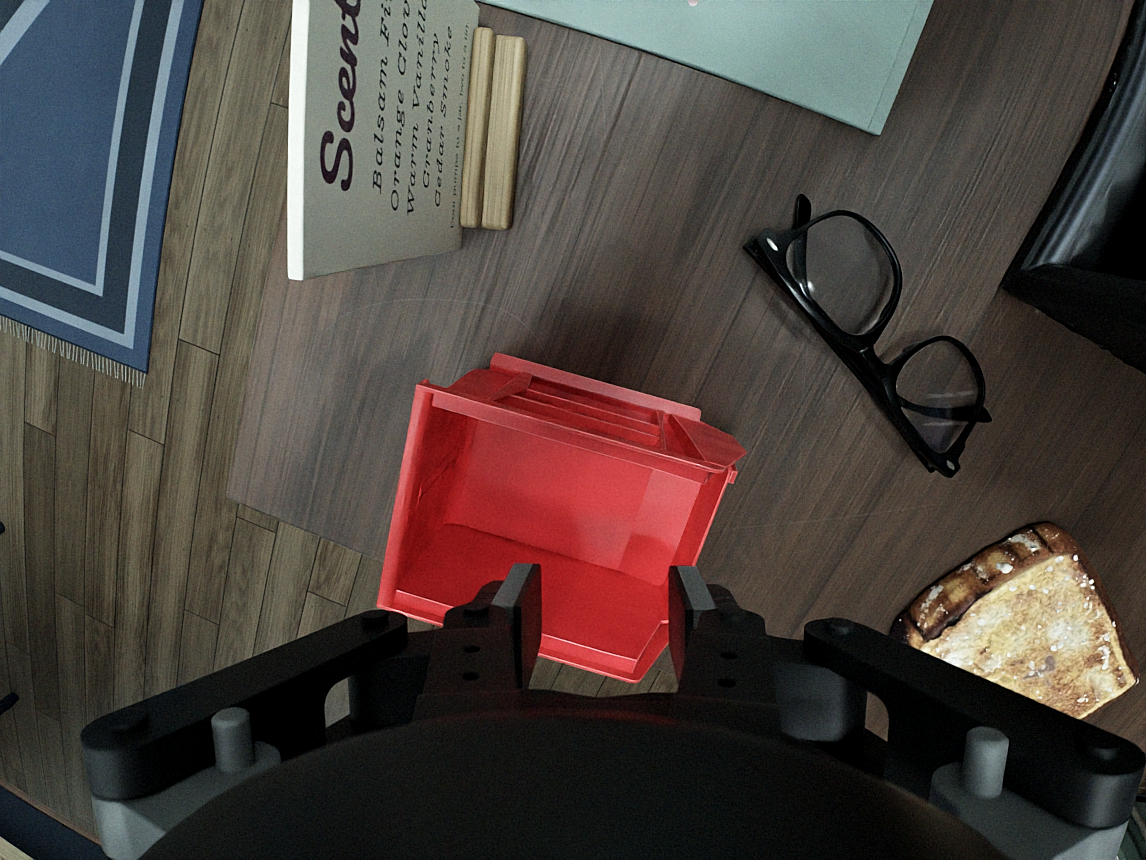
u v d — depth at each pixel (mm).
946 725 80
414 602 276
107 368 1393
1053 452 283
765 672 82
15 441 1510
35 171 1255
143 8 1114
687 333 289
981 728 73
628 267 283
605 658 272
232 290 1290
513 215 282
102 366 1392
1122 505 286
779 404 294
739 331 286
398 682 113
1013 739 70
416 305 302
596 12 247
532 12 250
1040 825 62
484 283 294
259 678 92
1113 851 59
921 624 301
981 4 227
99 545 1579
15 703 1891
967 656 297
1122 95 217
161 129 1192
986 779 69
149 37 1132
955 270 264
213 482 1456
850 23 235
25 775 2044
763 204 266
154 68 1152
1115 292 193
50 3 1126
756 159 261
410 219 210
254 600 1558
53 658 1769
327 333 313
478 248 289
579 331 295
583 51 256
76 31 1142
